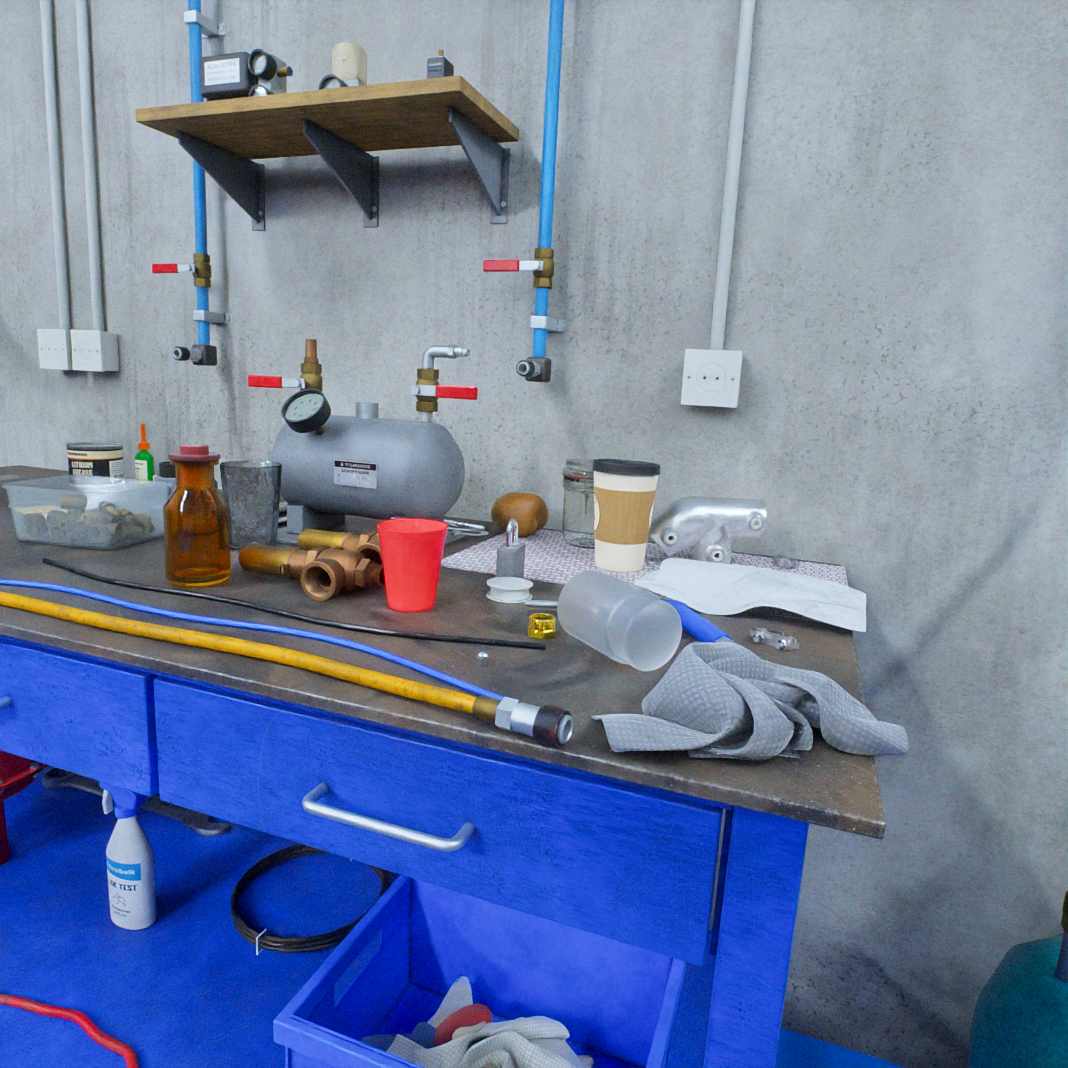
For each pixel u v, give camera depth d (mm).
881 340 1072
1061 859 1102
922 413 1069
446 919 1075
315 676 610
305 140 1227
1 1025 1023
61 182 1549
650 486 986
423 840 574
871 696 1159
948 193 1013
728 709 494
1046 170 970
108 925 1218
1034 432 1024
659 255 1160
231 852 1420
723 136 1099
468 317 1288
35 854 1383
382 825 587
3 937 1180
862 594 876
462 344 1300
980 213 1004
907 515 1098
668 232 1149
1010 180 986
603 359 1218
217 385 1500
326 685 594
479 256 1262
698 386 1129
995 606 1077
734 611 835
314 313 1394
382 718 556
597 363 1223
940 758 1138
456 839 573
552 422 1267
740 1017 538
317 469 1054
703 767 495
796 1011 1290
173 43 1403
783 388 1129
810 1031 1287
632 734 501
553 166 1145
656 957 965
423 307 1314
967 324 1031
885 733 510
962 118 993
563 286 1221
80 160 1528
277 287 1413
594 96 1153
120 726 722
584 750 510
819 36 1034
